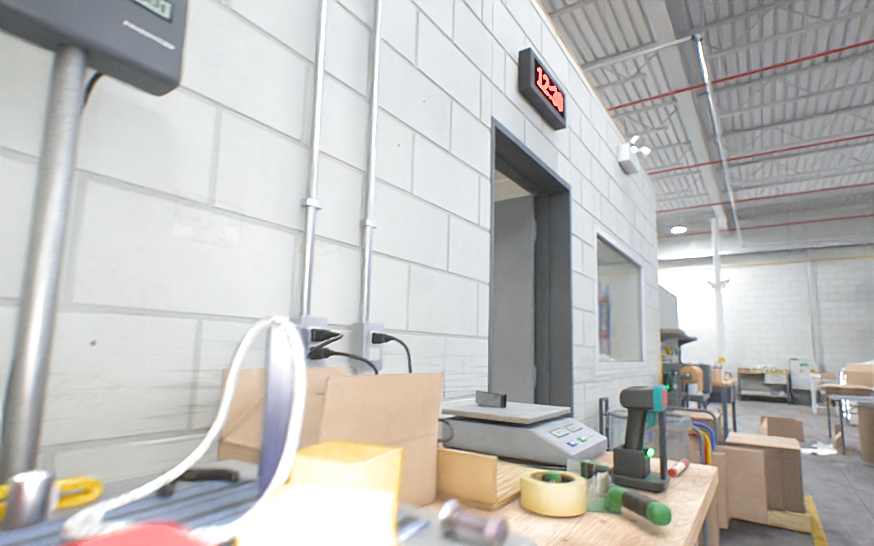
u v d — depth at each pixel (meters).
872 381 6.990
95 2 0.578
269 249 0.986
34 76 0.675
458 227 1.613
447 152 1.589
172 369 0.813
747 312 14.108
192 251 0.852
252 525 0.259
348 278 1.169
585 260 2.778
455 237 1.594
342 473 0.401
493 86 1.902
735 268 14.415
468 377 1.620
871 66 6.941
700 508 0.874
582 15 6.066
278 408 0.481
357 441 0.695
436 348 1.469
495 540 0.384
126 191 0.767
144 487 0.466
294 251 1.045
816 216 13.440
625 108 8.387
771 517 3.341
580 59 6.971
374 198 1.265
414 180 1.420
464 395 1.593
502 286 2.722
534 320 2.636
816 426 8.621
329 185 1.134
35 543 0.365
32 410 0.523
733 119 8.597
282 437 0.479
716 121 6.555
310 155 1.069
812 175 11.071
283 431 0.480
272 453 0.475
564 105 2.411
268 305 0.977
